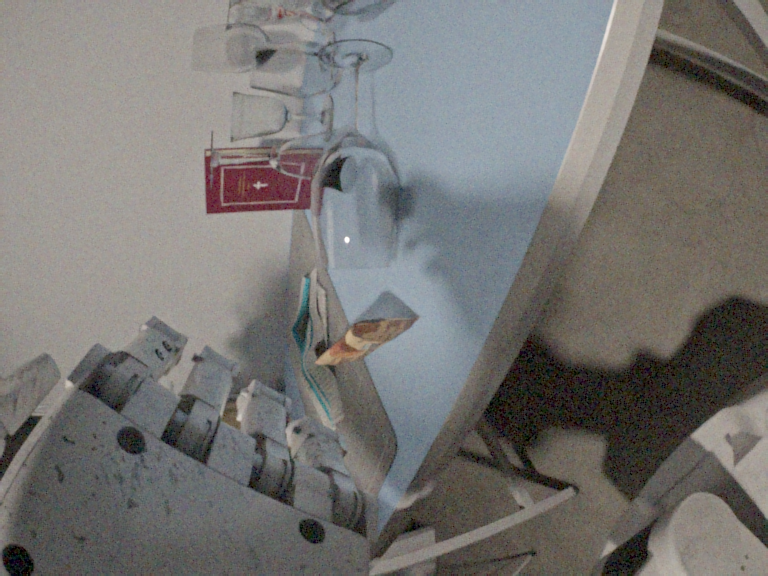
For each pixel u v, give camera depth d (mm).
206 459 76
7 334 779
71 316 847
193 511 61
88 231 741
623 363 1000
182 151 728
